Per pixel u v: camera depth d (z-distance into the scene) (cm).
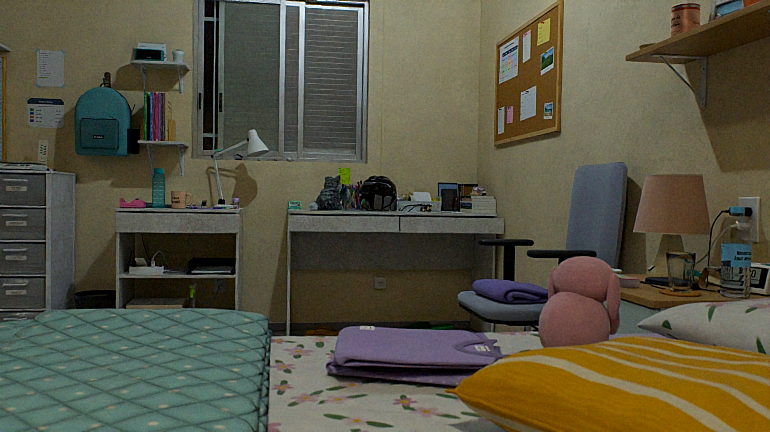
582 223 257.1
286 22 412.8
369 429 79.5
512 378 73.3
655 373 67.2
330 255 407.1
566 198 292.7
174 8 393.4
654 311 148.5
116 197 391.6
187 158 397.3
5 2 378.8
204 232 356.3
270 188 405.6
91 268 390.7
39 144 374.7
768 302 114.1
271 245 406.7
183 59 395.1
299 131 416.0
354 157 424.3
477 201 384.2
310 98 419.8
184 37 394.8
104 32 387.7
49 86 383.9
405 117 417.4
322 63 419.5
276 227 406.9
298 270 409.8
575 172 269.4
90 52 386.8
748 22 159.2
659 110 221.8
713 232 193.4
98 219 390.4
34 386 81.6
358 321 415.9
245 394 83.7
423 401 91.0
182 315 122.1
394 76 415.4
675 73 196.6
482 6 419.1
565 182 293.9
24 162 349.6
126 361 95.4
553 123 304.4
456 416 84.9
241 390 85.1
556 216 303.0
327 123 421.4
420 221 362.1
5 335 111.5
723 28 165.0
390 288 419.3
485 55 411.6
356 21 423.0
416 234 415.2
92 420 70.2
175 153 396.1
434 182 421.6
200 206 399.4
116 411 73.2
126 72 390.3
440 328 391.8
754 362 70.2
